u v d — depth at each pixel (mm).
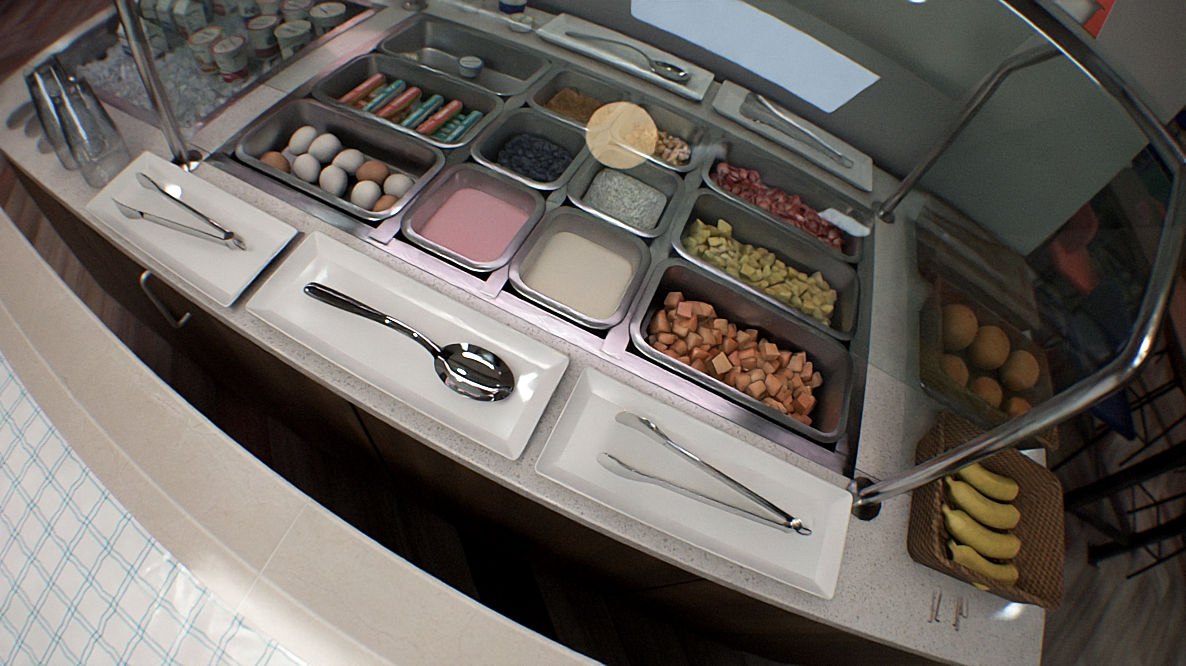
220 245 556
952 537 584
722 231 804
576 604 1235
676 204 761
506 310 609
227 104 687
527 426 529
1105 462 2003
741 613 754
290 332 515
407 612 384
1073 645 1418
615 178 797
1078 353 1276
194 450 398
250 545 374
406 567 402
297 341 508
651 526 499
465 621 392
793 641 822
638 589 913
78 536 320
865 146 1107
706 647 1239
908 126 1016
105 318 1261
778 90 1090
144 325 1293
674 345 687
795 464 593
